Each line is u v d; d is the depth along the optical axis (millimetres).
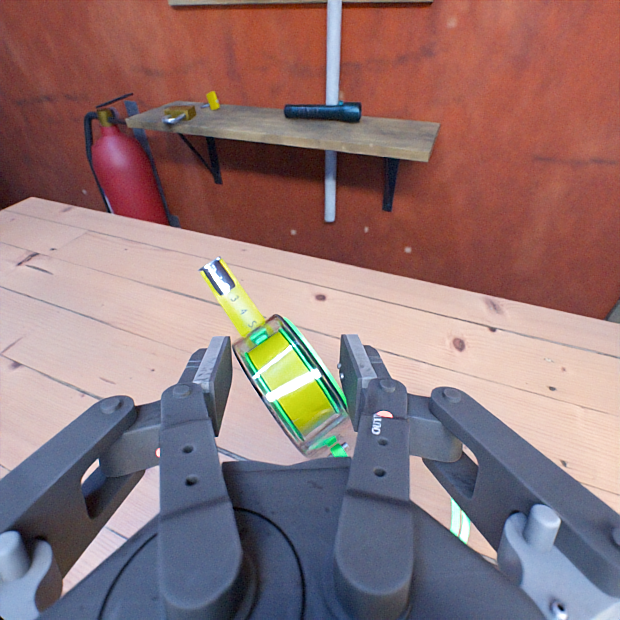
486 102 615
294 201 891
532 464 80
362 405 116
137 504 271
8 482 72
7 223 620
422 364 372
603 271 716
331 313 433
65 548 77
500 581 57
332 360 378
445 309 436
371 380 112
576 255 717
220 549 53
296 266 508
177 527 56
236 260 522
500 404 334
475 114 632
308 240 952
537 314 427
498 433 90
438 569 59
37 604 59
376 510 60
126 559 59
